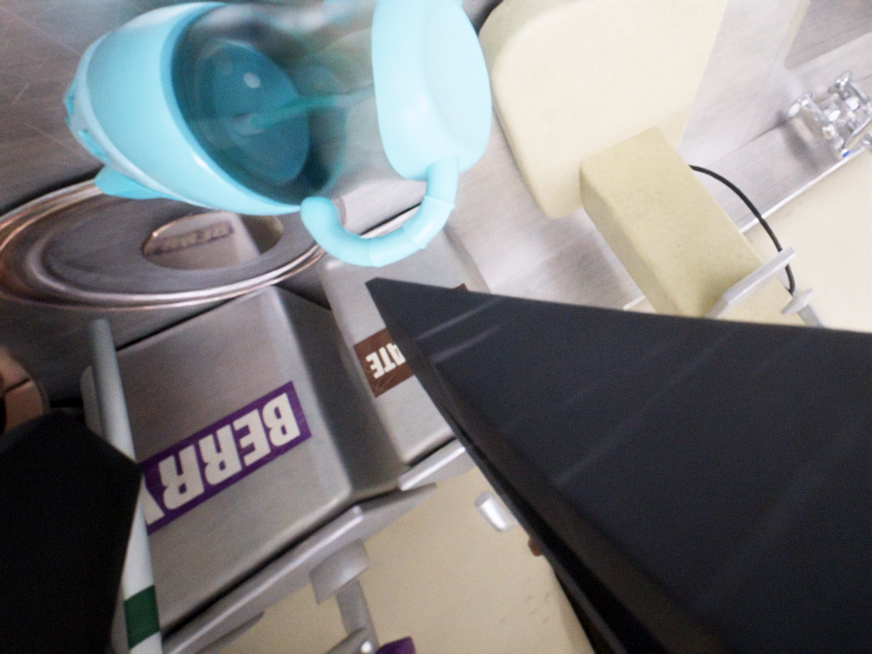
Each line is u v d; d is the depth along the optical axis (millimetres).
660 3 278
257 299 280
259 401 253
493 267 509
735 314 338
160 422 242
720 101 544
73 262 206
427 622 410
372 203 305
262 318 275
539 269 573
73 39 150
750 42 474
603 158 376
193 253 225
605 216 375
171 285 241
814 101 771
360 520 237
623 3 258
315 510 235
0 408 182
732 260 357
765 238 690
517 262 539
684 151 595
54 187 179
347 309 289
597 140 361
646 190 371
